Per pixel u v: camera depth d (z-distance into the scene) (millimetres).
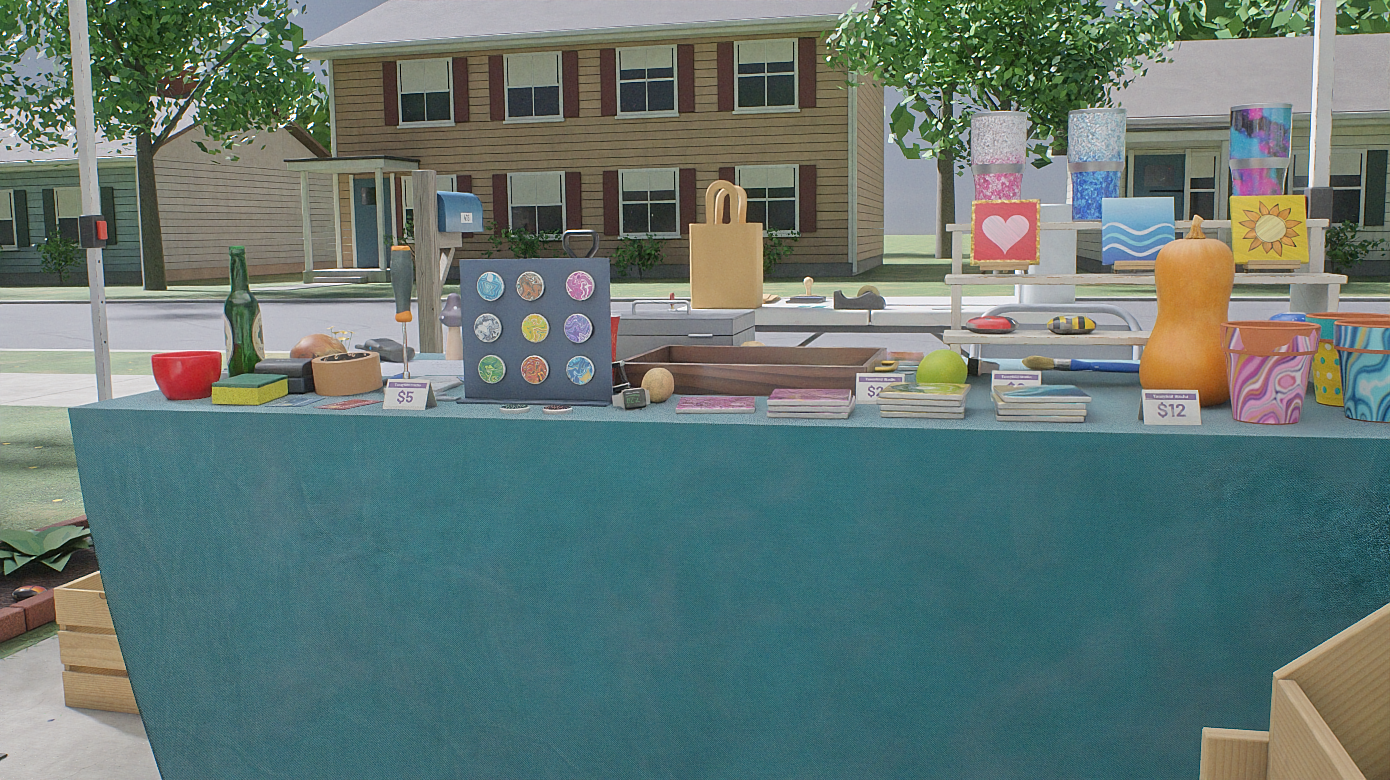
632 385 1692
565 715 1539
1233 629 1312
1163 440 1298
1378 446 1245
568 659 1521
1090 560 1338
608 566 1482
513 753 1570
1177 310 1472
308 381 1751
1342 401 1457
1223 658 1321
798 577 1425
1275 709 775
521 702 1550
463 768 1593
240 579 1617
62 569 3332
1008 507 1350
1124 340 1599
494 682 1554
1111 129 1764
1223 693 1328
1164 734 1353
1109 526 1326
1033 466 1336
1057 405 1379
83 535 3338
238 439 1581
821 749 1462
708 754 1501
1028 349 2849
